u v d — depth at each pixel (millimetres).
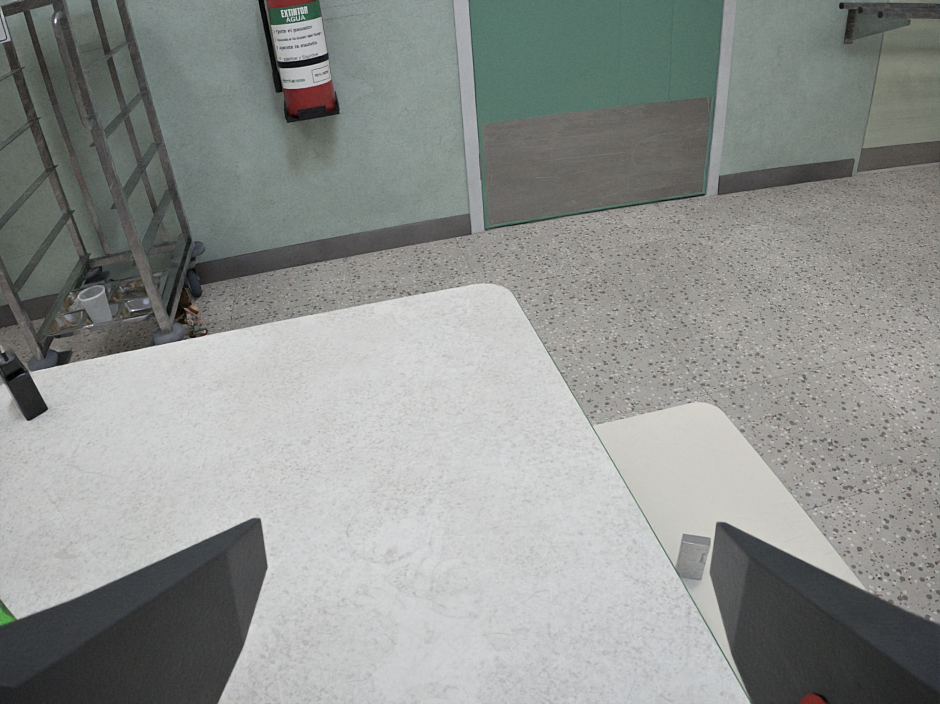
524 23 2036
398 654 404
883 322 1755
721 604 101
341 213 2267
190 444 585
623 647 394
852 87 2406
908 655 60
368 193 2248
